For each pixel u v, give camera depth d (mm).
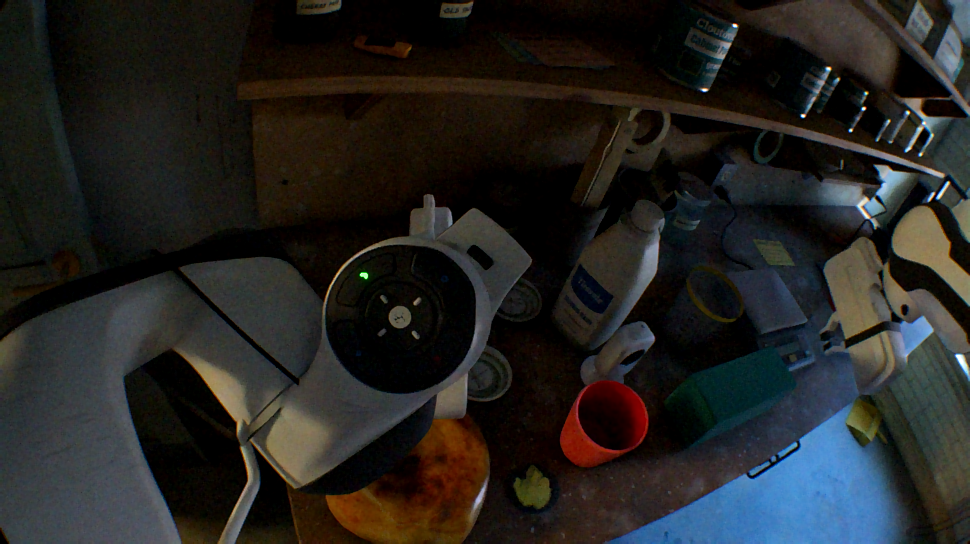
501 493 601
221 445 1335
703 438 686
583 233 863
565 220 849
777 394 704
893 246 357
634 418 638
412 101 724
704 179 1088
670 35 611
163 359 1027
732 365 725
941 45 707
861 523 1577
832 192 1434
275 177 737
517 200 853
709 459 698
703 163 1071
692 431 691
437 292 227
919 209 332
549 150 895
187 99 614
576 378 754
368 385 219
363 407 229
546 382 737
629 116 752
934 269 291
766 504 1608
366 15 552
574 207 823
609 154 764
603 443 675
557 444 669
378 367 216
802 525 1552
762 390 703
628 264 661
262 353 231
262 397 246
